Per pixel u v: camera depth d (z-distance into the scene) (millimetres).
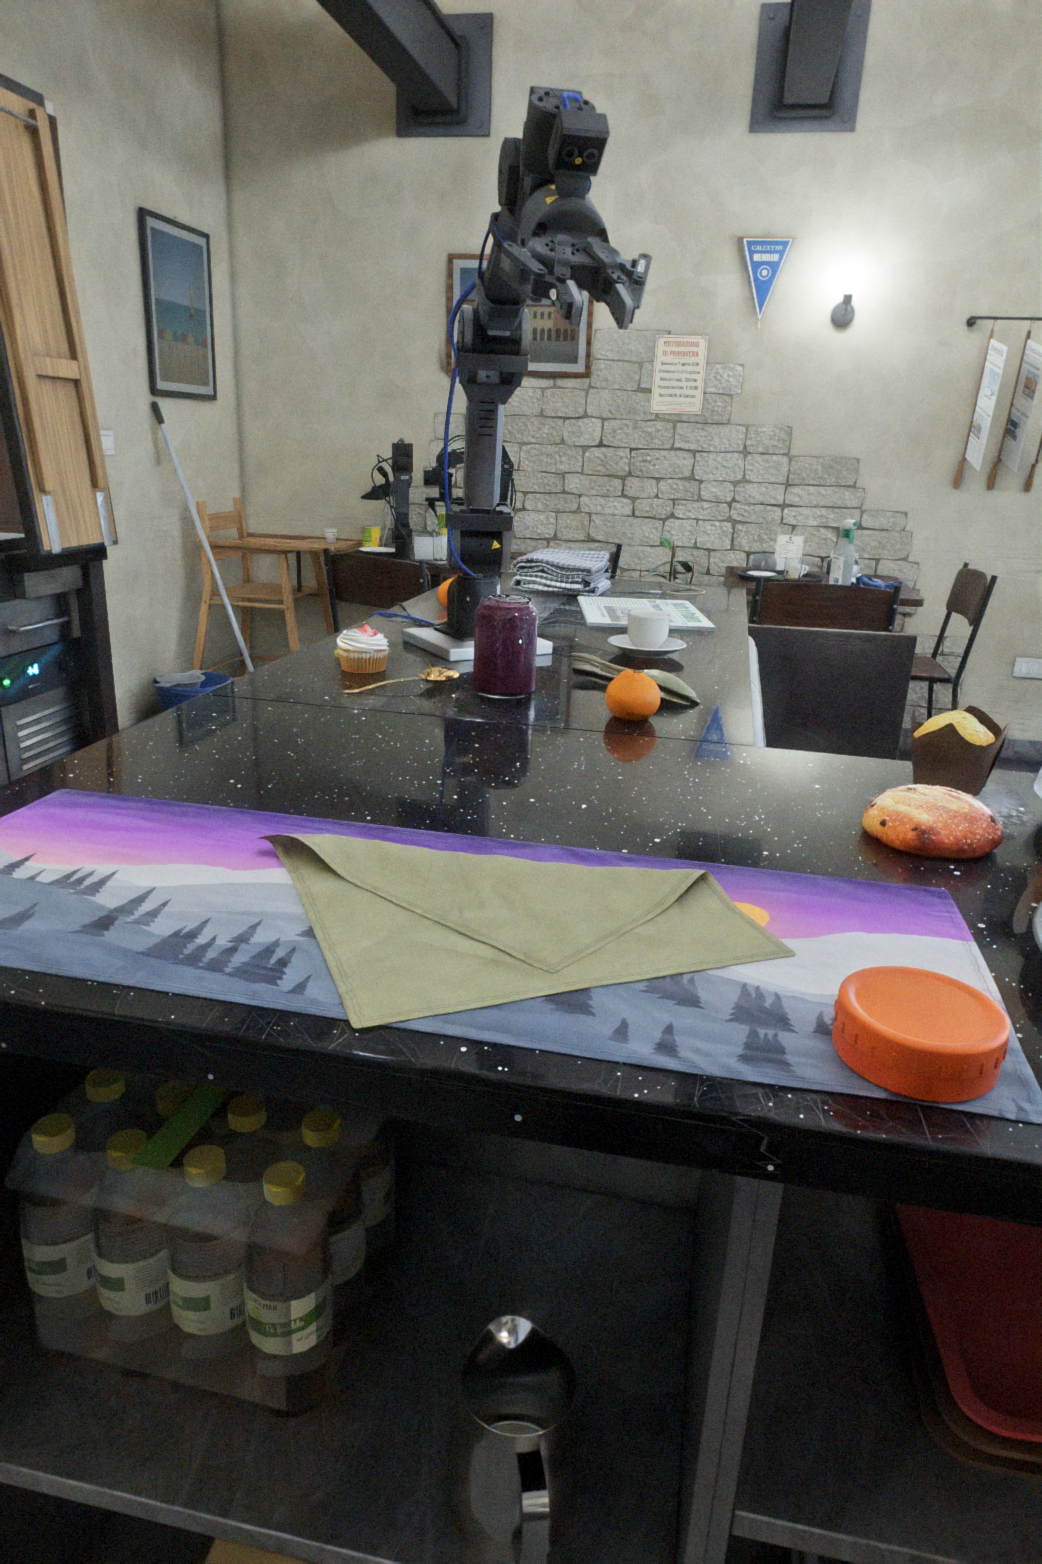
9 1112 834
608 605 1845
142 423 3828
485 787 873
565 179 853
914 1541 583
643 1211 991
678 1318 871
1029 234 3729
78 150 3313
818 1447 635
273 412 4512
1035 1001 564
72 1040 524
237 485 4611
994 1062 469
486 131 3971
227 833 748
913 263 3833
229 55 4085
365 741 989
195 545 4302
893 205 3786
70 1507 989
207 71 4013
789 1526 589
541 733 1041
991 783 942
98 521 2401
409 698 1158
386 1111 497
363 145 4090
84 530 2350
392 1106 496
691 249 3970
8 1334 828
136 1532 1046
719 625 1724
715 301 4011
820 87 3500
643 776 920
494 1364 722
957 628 4216
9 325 2089
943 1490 612
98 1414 764
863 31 3624
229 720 1040
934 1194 450
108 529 2436
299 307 4344
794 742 2412
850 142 3751
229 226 4297
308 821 777
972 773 884
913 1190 451
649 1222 977
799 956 602
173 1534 1046
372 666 1267
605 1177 1004
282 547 4060
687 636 1611
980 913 671
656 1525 703
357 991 541
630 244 4008
